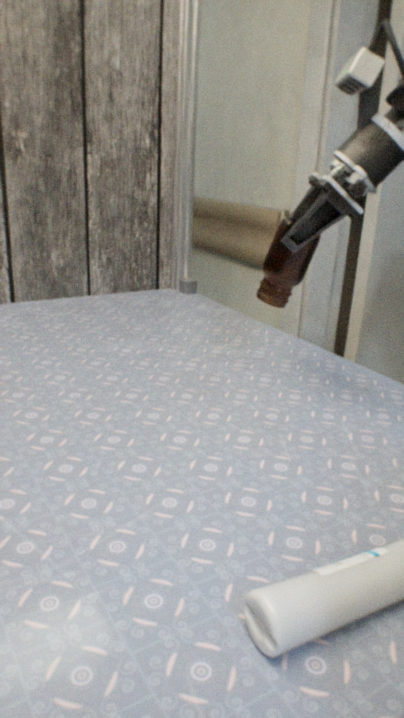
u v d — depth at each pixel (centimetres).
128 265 105.3
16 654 28.6
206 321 90.5
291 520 41.0
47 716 25.4
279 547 38.0
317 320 132.6
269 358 74.8
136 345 77.3
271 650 28.2
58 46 85.7
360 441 53.4
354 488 45.5
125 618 31.4
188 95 97.2
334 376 69.6
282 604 28.5
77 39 86.8
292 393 63.8
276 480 46.1
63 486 43.7
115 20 88.9
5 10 80.0
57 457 47.9
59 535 38.0
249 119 137.2
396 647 30.2
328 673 28.4
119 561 35.9
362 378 69.4
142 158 99.6
